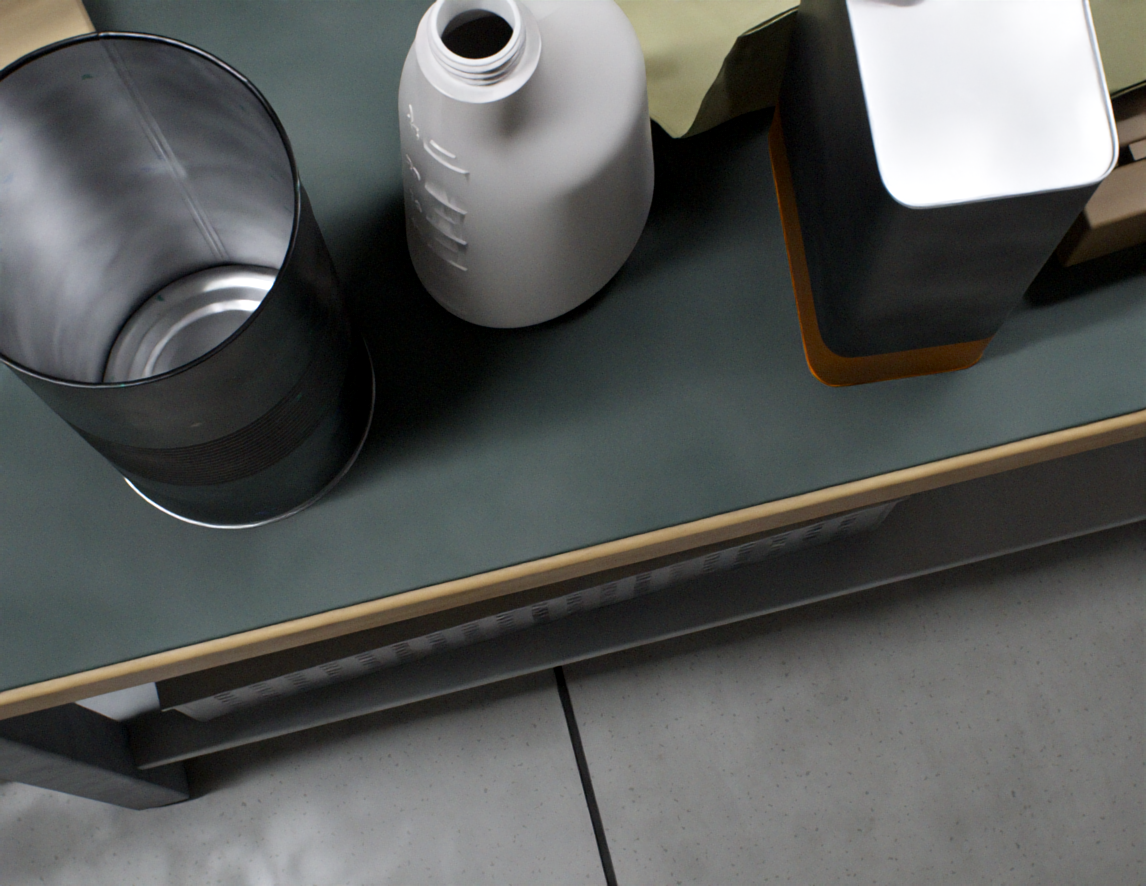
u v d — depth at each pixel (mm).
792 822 1489
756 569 1328
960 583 1527
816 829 1487
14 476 731
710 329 741
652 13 766
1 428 735
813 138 653
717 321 741
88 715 1202
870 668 1513
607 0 633
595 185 635
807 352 734
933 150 554
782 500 730
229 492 670
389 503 727
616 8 633
